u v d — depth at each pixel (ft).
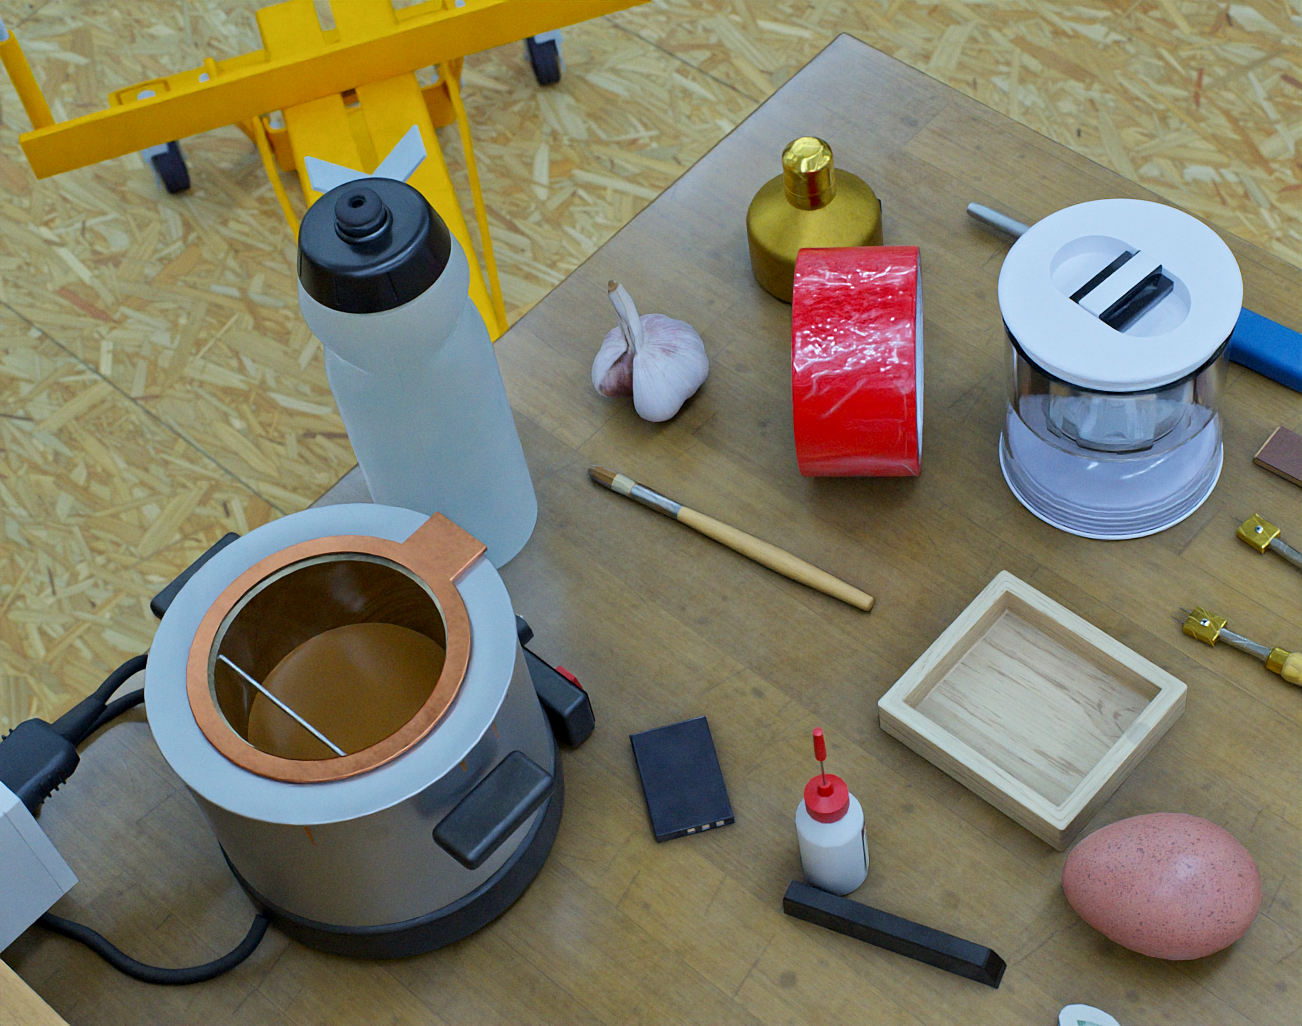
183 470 7.457
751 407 3.797
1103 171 4.002
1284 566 3.504
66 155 6.024
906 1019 3.162
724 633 3.553
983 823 3.317
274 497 7.350
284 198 7.057
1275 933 3.170
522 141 8.126
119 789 3.520
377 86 6.117
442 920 3.220
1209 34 8.032
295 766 2.991
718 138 8.023
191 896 3.400
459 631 3.078
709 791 3.374
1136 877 3.048
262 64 6.006
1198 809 3.290
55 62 8.649
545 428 3.822
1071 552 3.563
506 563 3.676
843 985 3.201
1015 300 3.345
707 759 3.405
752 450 3.747
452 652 3.061
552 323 3.951
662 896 3.311
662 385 3.704
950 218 3.981
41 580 7.270
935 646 3.410
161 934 3.370
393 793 2.959
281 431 7.502
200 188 8.180
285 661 3.288
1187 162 7.707
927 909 3.251
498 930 3.310
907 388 3.421
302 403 7.559
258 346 7.723
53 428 7.623
